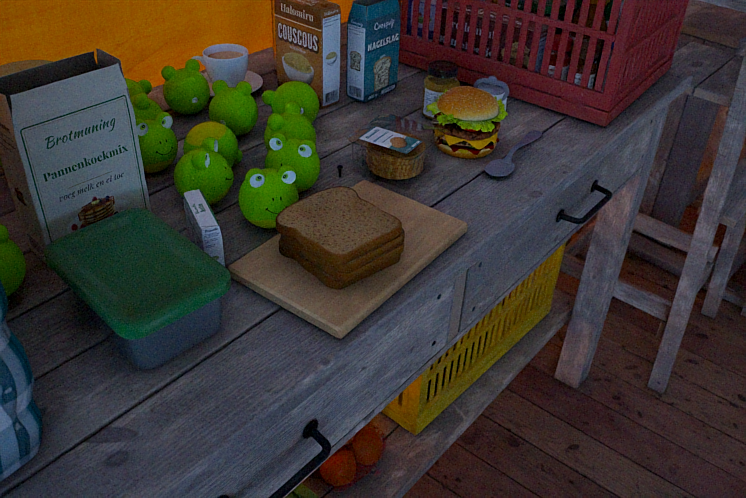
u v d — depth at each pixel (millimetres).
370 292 772
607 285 1635
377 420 1447
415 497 1562
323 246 754
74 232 747
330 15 1101
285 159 915
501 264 1025
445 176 1018
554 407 1792
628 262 2316
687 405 1811
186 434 626
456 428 1438
